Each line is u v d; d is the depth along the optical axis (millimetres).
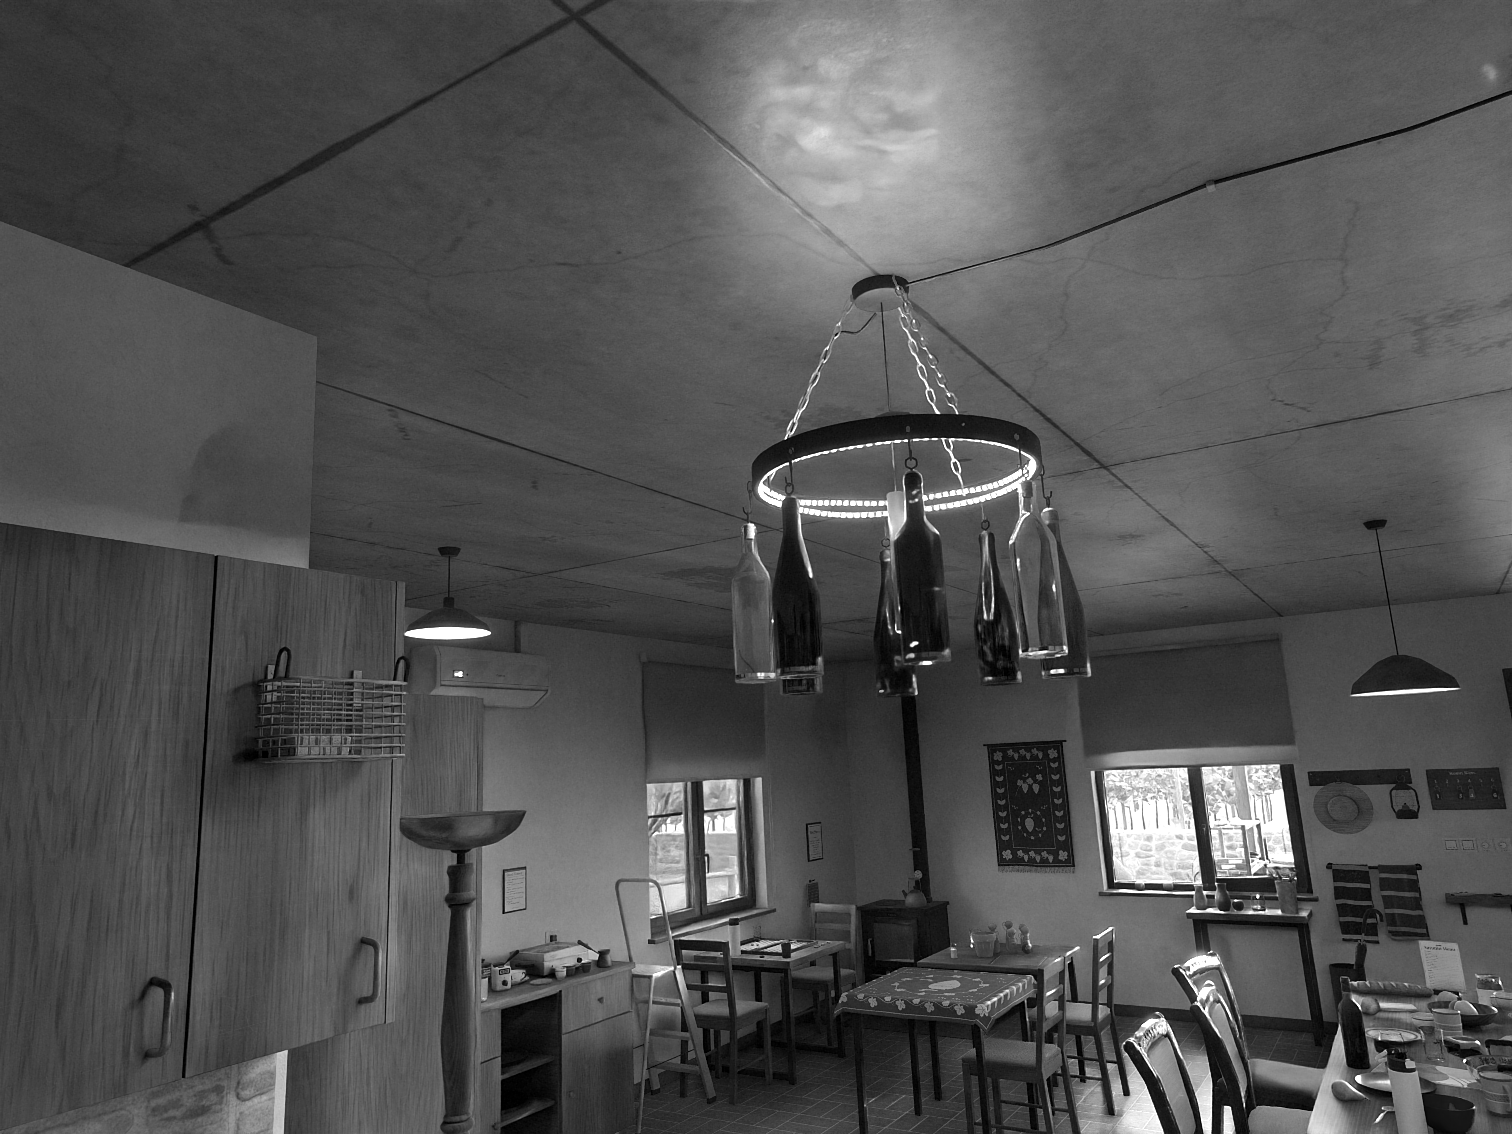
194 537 1832
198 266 1810
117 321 1776
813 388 2522
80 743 1348
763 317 2114
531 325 2100
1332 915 7010
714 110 1448
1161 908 7582
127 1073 1341
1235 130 1558
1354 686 4271
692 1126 5670
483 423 2658
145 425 1789
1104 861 7938
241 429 1938
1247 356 2456
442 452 2874
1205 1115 5489
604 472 3133
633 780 6618
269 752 1505
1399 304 2209
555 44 1305
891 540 1902
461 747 2470
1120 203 1746
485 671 5425
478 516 3579
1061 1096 5885
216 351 1919
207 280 1860
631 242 1793
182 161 1512
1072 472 3384
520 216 1695
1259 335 2335
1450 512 4262
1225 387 2659
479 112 1430
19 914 1266
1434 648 6912
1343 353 2469
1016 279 2002
